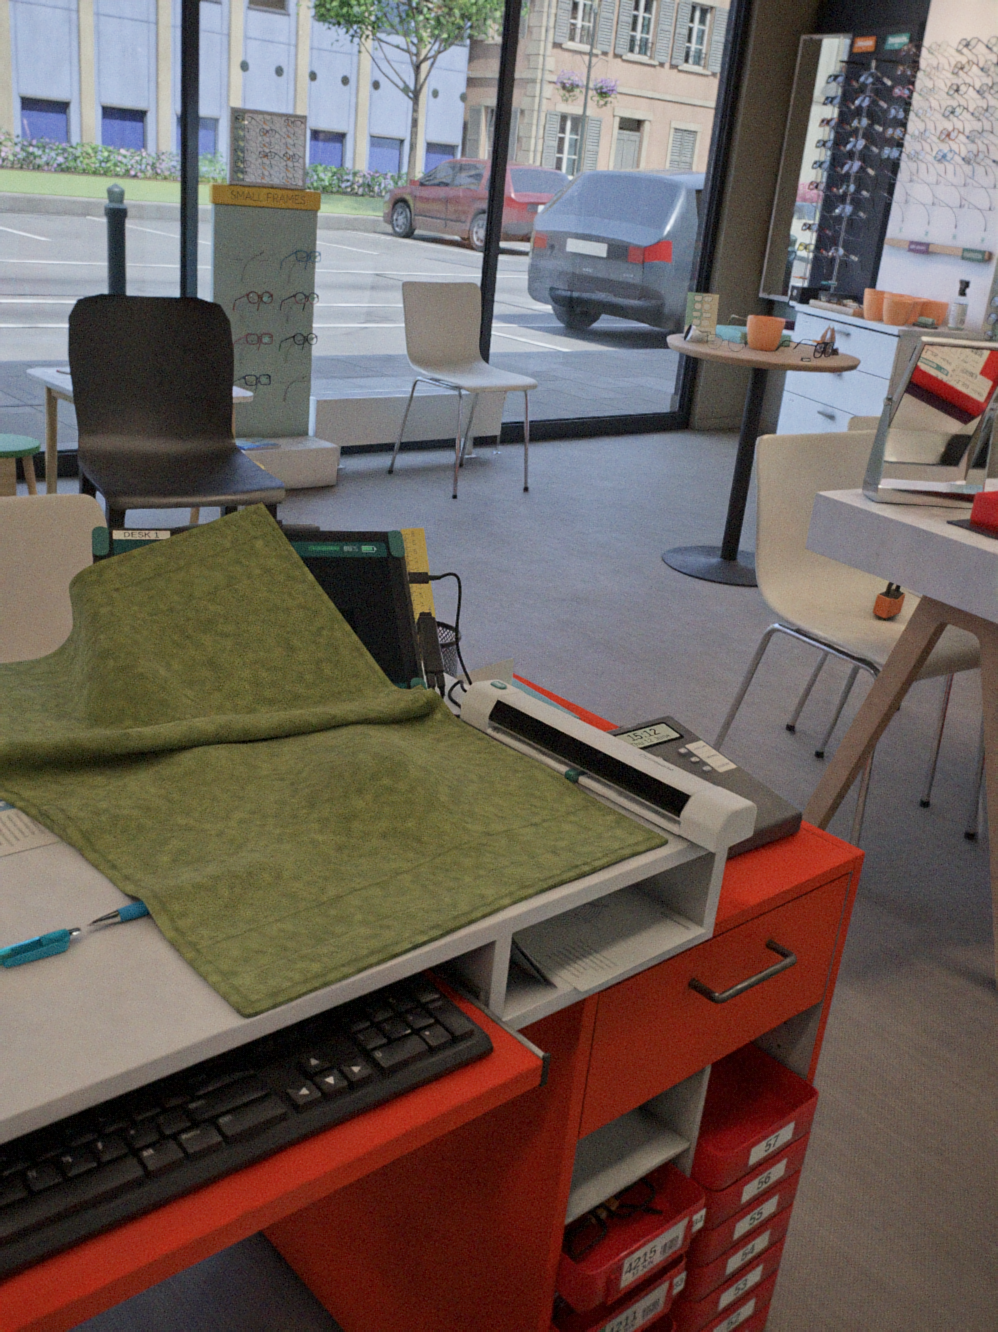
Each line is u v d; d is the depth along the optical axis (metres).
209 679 1.150
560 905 0.924
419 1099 0.801
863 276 6.066
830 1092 1.900
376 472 5.349
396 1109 0.790
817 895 1.219
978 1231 1.668
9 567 1.649
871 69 5.774
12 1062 0.704
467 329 5.323
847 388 5.551
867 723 2.357
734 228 6.649
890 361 5.266
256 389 4.887
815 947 1.253
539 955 1.004
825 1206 1.684
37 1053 0.713
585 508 5.107
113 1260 0.665
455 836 0.966
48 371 4.268
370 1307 1.373
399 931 0.852
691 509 5.260
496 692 1.168
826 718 3.273
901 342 5.226
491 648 3.520
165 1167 0.705
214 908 0.852
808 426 5.841
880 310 5.398
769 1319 1.506
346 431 5.285
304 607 1.213
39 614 1.675
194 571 1.204
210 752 1.028
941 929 2.362
